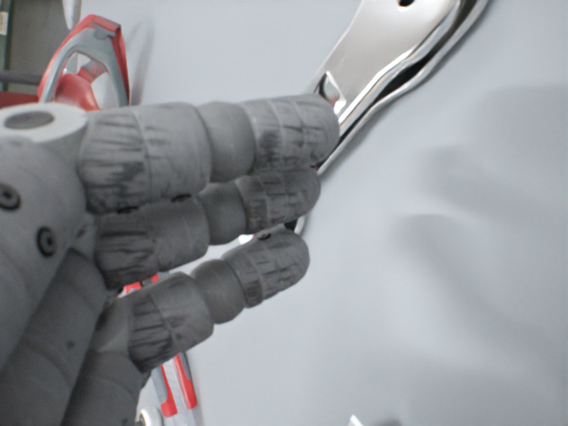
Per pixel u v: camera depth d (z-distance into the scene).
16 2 2.255
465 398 0.100
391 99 0.118
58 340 0.056
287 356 0.163
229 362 0.203
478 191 0.099
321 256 0.146
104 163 0.059
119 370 0.075
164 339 0.084
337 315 0.139
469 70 0.100
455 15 0.096
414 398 0.113
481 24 0.097
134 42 0.354
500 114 0.094
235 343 0.198
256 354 0.182
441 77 0.107
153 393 0.304
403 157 0.117
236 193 0.088
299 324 0.156
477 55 0.098
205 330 0.089
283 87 0.166
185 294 0.088
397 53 0.106
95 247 0.073
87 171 0.058
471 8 0.098
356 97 0.118
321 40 0.147
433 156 0.109
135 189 0.063
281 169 0.081
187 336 0.087
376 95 0.116
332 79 0.126
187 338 0.087
